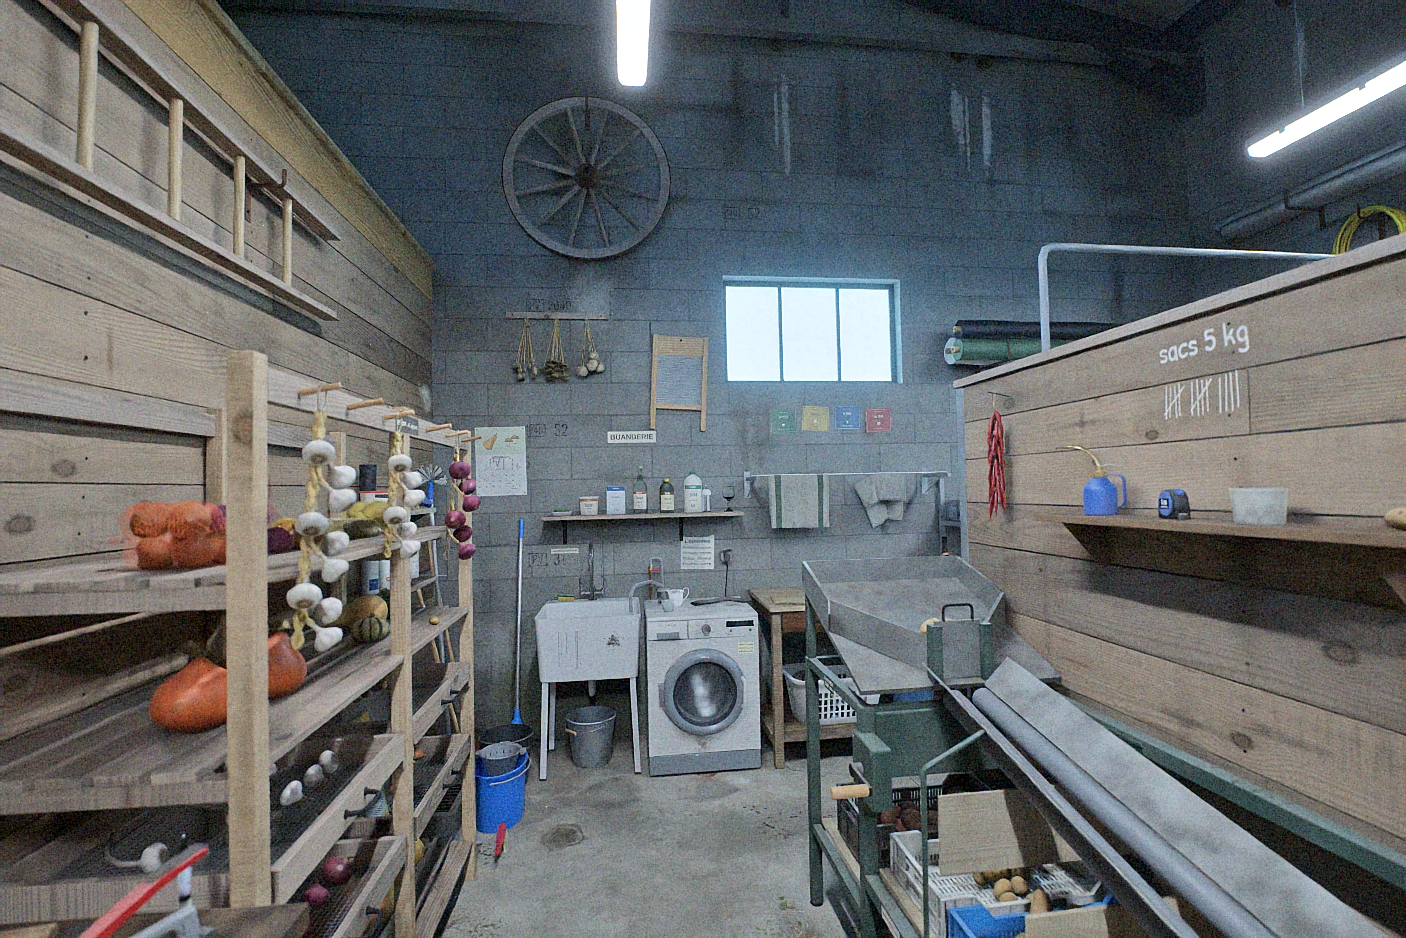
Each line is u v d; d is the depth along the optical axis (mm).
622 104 4112
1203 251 2158
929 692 3719
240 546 1063
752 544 4123
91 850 1303
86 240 1366
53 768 1069
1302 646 1224
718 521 4100
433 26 3976
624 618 3431
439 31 3980
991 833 1481
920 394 4302
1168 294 4569
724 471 4116
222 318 1847
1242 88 4177
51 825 1251
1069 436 1881
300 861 1191
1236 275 4264
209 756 1106
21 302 1213
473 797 2530
